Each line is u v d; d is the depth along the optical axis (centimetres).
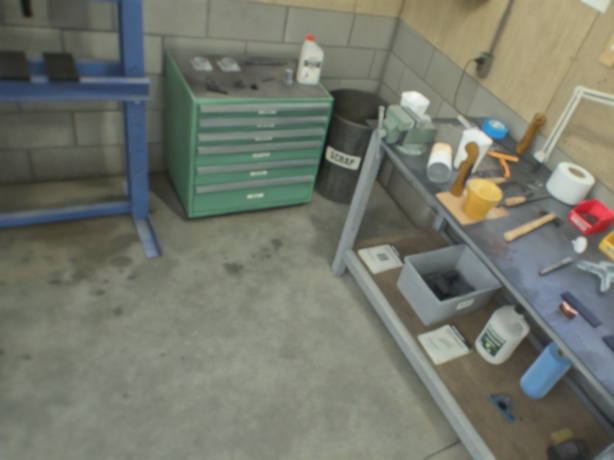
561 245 180.0
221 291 233.5
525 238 176.7
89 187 258.9
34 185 249.1
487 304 249.8
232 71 241.3
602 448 204.7
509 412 201.9
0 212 230.9
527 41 224.0
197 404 190.5
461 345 222.3
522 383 215.9
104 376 188.3
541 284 159.6
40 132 236.0
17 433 165.9
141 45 193.6
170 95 244.8
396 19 294.9
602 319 155.2
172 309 218.6
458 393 204.5
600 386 139.4
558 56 212.4
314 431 195.8
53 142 242.1
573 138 212.8
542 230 183.9
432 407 219.4
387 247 258.6
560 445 191.3
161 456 173.3
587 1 197.7
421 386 226.0
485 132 233.1
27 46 210.1
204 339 212.1
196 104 215.0
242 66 248.4
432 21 272.2
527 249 171.9
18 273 210.1
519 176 210.5
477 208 171.4
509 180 202.7
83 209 233.4
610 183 202.3
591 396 226.4
